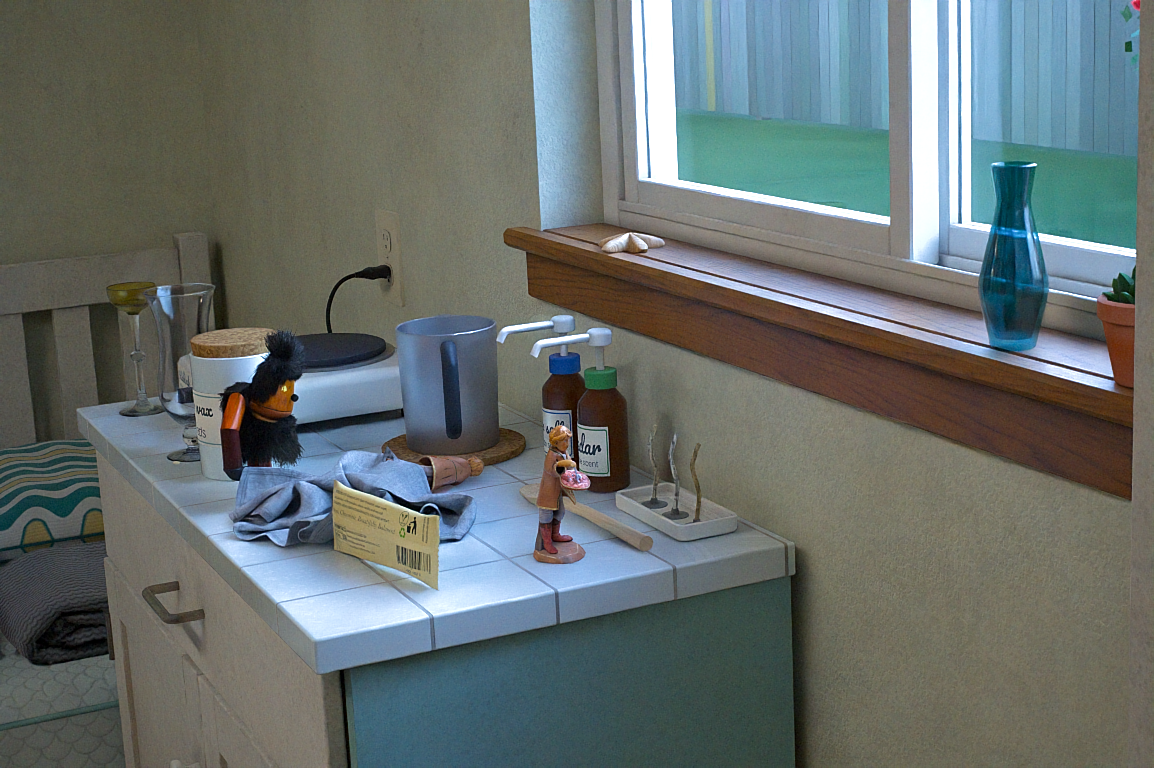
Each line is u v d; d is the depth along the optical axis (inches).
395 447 77.24
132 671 88.65
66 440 121.20
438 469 70.77
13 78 122.98
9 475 114.77
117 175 126.99
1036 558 52.82
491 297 86.59
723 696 63.91
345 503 63.64
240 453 69.71
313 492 67.51
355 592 60.68
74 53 124.37
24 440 125.56
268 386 70.01
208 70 126.30
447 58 87.44
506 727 60.48
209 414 74.18
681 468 71.71
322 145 106.20
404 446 77.33
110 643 90.68
